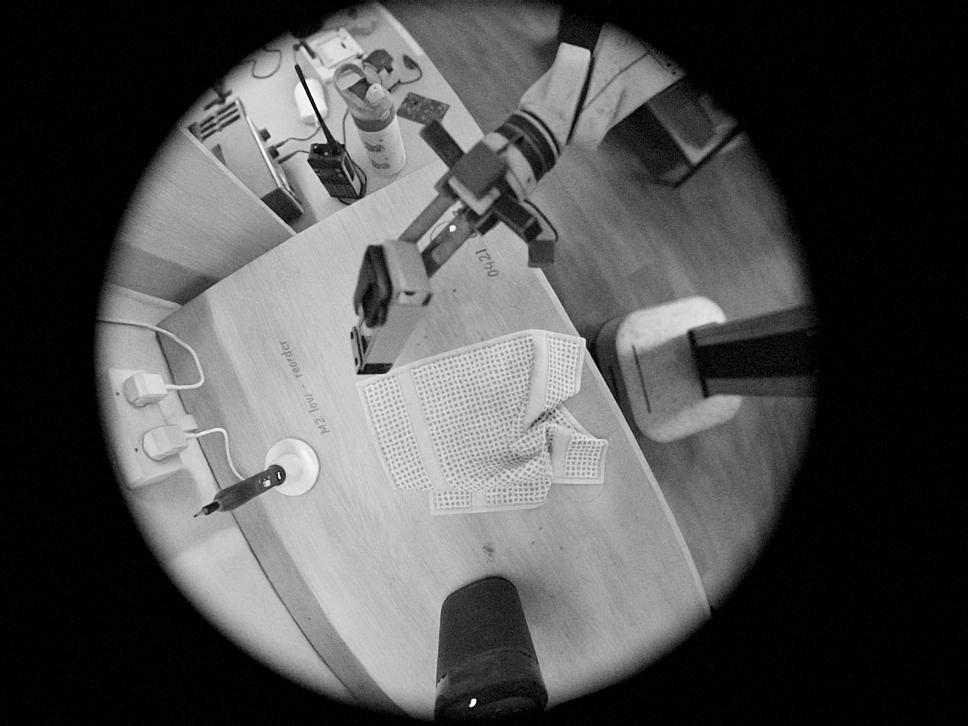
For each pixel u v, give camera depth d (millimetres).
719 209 1430
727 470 1329
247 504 444
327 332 465
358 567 438
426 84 629
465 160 251
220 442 451
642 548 441
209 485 433
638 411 1092
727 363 963
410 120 621
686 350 1110
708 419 1090
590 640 429
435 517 445
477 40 1501
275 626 393
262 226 475
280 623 405
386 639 429
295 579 435
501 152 265
